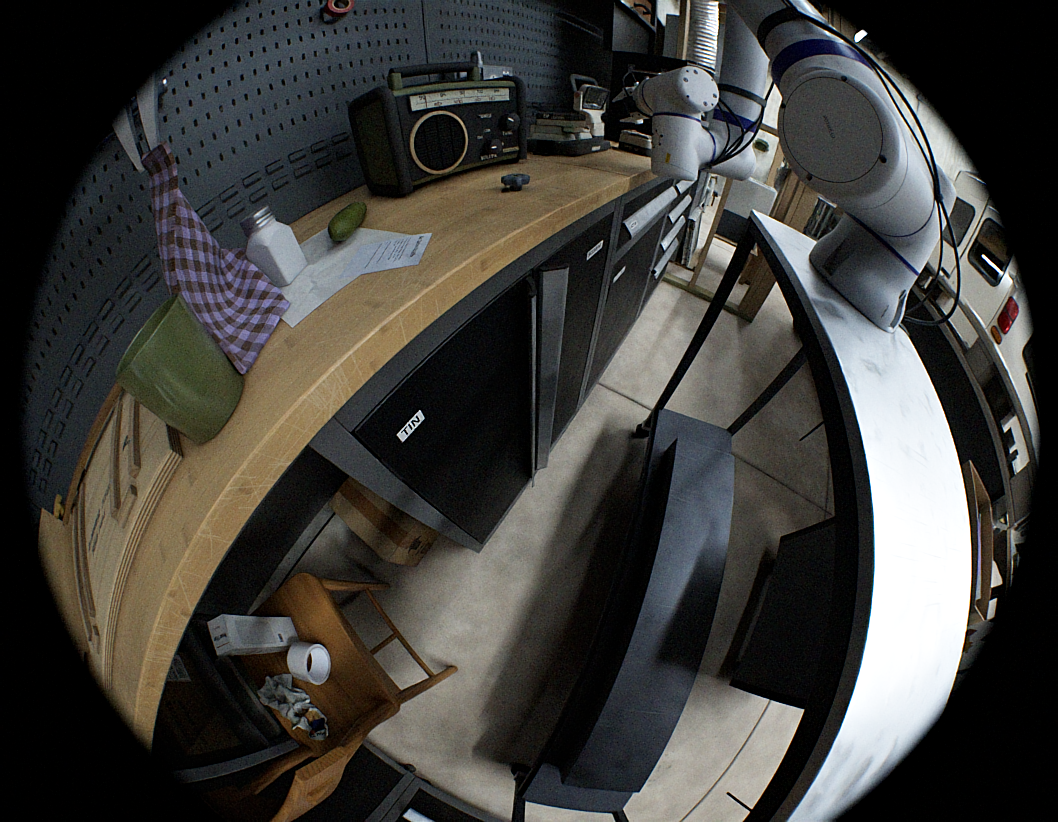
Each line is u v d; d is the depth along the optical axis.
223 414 0.149
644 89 0.333
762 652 0.540
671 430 0.972
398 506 0.359
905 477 0.113
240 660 0.534
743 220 1.563
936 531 0.078
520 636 0.814
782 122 0.132
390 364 0.243
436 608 0.860
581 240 0.446
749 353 1.486
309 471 0.828
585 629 0.821
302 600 0.476
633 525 0.822
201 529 0.112
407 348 0.252
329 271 0.255
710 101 0.268
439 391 0.330
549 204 0.325
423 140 0.321
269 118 0.215
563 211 0.327
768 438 1.181
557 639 0.806
